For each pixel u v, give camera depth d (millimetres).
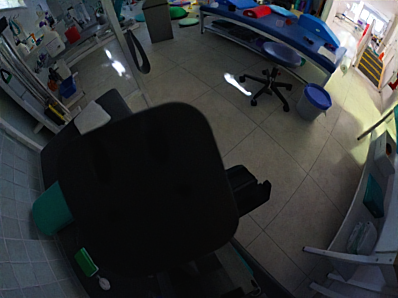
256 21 1262
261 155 1127
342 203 883
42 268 283
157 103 1407
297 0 2160
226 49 1788
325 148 1112
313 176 1018
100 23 576
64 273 378
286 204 952
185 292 51
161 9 1508
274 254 807
